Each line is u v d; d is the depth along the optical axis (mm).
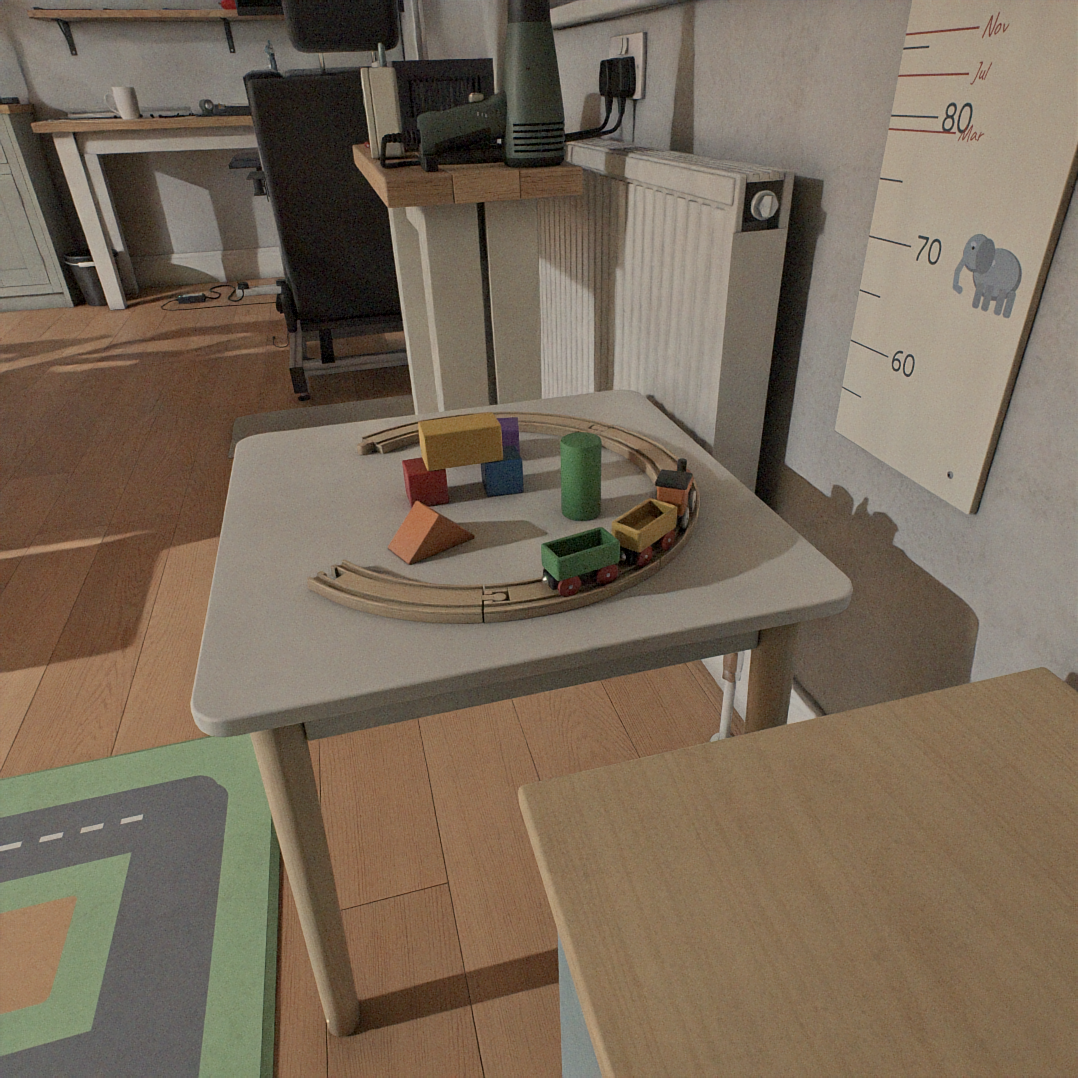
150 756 1132
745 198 877
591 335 1311
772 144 892
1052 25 537
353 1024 798
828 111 789
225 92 3607
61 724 1208
